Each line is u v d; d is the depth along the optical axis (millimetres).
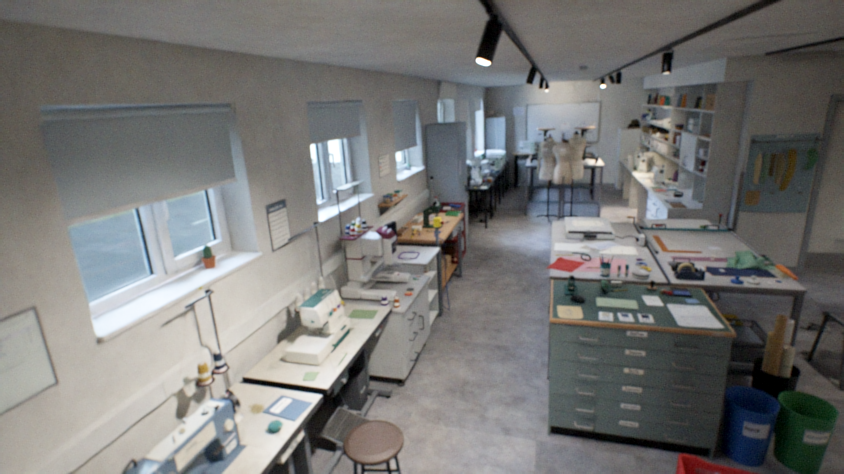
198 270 2597
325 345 2785
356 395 3445
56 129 1741
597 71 6950
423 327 4006
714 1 1858
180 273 2534
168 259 2422
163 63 2141
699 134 6173
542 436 3127
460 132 6510
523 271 6130
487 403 3497
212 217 2773
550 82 10971
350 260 3859
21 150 1585
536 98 11479
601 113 11145
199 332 2416
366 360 3596
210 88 2436
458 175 6472
